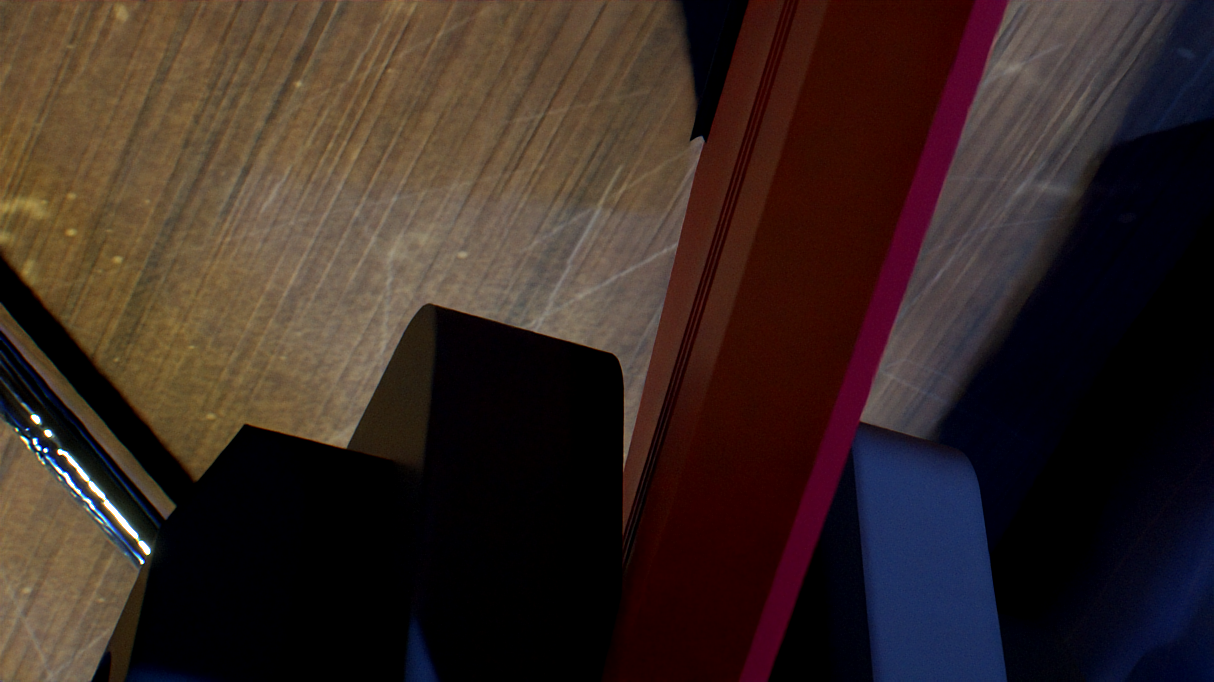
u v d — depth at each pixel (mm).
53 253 191
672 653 57
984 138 180
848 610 79
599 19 177
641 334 191
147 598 72
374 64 180
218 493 76
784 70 64
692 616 56
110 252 190
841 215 50
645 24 177
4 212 189
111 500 194
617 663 62
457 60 180
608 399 81
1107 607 174
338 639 74
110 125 185
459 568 73
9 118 185
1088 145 179
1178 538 167
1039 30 175
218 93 182
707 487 56
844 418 50
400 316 191
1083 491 195
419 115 182
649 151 182
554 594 74
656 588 58
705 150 157
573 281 189
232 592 73
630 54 178
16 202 189
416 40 179
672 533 57
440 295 190
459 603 72
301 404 196
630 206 185
